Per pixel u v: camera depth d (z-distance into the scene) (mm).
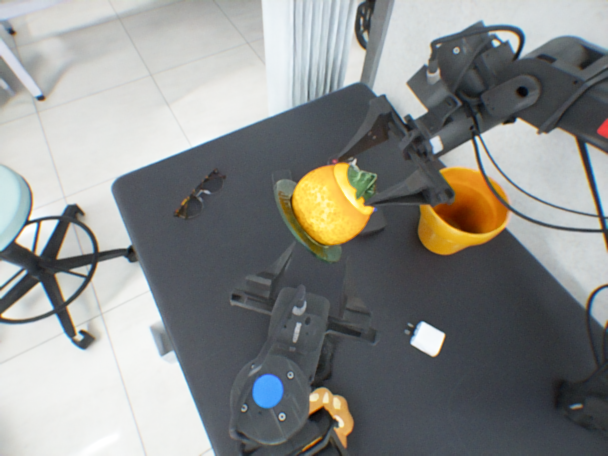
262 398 273
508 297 650
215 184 758
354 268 671
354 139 465
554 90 327
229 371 579
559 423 553
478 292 653
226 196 744
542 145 698
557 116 335
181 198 739
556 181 705
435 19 788
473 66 391
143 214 720
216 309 628
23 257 1173
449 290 654
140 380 1220
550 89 330
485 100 381
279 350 351
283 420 264
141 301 1353
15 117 1801
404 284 658
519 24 638
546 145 691
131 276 1401
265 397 273
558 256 776
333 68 1056
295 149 811
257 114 1843
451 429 546
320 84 1061
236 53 2080
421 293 650
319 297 311
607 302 724
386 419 552
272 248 688
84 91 1901
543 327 625
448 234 581
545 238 785
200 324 615
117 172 1646
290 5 806
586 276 739
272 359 289
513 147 756
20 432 1141
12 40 2096
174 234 698
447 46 395
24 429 1145
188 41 2125
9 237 931
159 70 1995
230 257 677
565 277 784
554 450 535
